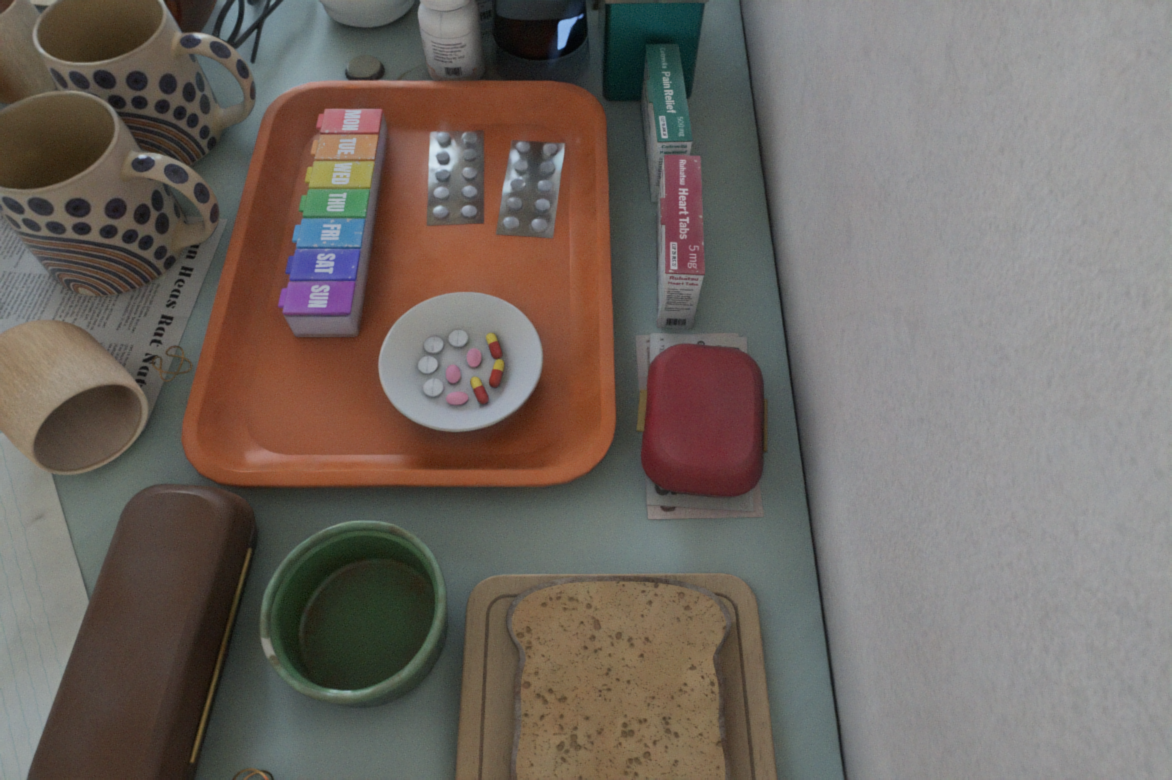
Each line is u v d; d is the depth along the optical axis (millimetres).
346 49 679
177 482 487
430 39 622
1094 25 220
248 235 556
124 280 542
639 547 470
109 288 543
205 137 607
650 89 574
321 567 442
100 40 596
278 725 421
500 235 578
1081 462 223
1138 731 200
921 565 327
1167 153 192
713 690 407
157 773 371
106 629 398
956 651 296
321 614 444
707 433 469
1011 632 259
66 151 550
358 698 386
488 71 668
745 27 699
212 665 410
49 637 441
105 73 532
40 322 467
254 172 581
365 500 483
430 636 400
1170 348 190
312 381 518
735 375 488
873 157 387
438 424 479
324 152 580
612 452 500
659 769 389
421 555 427
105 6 579
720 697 405
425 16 612
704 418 474
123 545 419
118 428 496
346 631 439
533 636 419
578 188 596
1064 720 230
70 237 502
